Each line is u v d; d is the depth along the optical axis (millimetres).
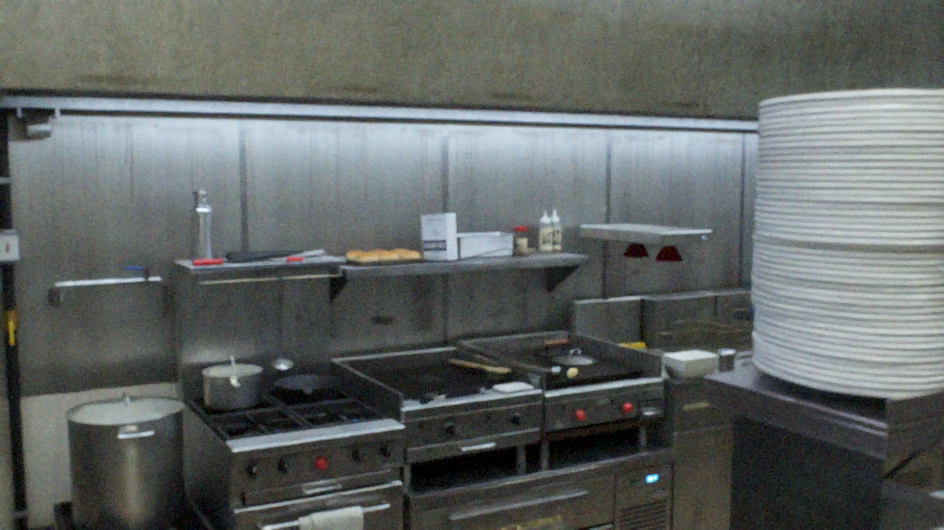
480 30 2961
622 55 3238
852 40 3797
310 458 3106
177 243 3708
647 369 3983
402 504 3277
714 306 4797
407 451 3345
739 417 1335
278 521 3057
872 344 1175
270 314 3734
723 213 5105
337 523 3078
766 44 3565
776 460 1277
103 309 3592
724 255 5135
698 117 4794
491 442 3509
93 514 3019
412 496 3300
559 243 4447
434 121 4202
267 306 3726
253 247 3859
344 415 3637
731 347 4327
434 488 3418
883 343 1175
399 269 3866
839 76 3777
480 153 4339
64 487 3582
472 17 2944
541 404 3612
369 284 4125
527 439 3590
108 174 3559
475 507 3431
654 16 3292
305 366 3825
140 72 2477
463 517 3375
